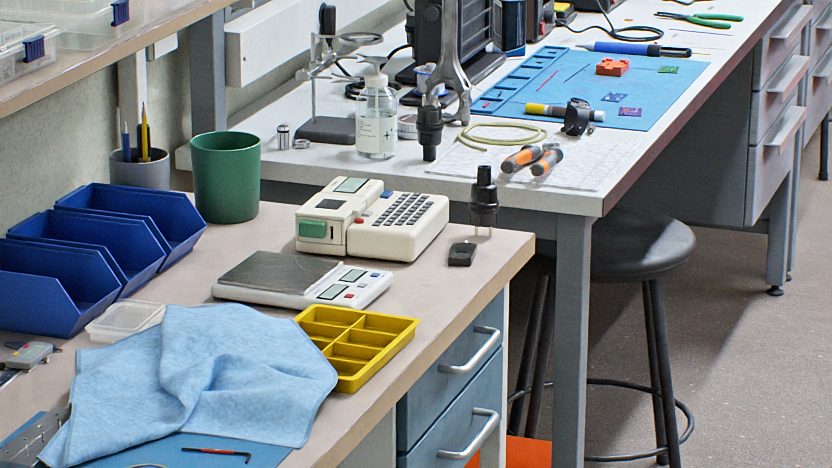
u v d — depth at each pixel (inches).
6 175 106.83
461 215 120.06
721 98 165.23
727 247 199.40
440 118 120.92
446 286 104.79
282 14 128.82
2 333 98.59
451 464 106.66
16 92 89.00
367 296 101.44
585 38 150.17
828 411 163.38
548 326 140.70
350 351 95.70
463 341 106.22
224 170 112.40
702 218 168.75
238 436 87.52
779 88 166.97
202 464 85.00
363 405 90.94
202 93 123.03
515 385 167.99
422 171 120.11
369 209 110.46
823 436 158.99
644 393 166.58
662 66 142.08
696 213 168.79
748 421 161.56
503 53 144.09
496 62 141.11
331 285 102.28
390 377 93.86
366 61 120.73
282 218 114.62
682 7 159.61
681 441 143.57
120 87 116.33
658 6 159.88
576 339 119.77
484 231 112.73
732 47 147.93
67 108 112.06
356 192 111.48
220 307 98.30
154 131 122.18
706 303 185.40
